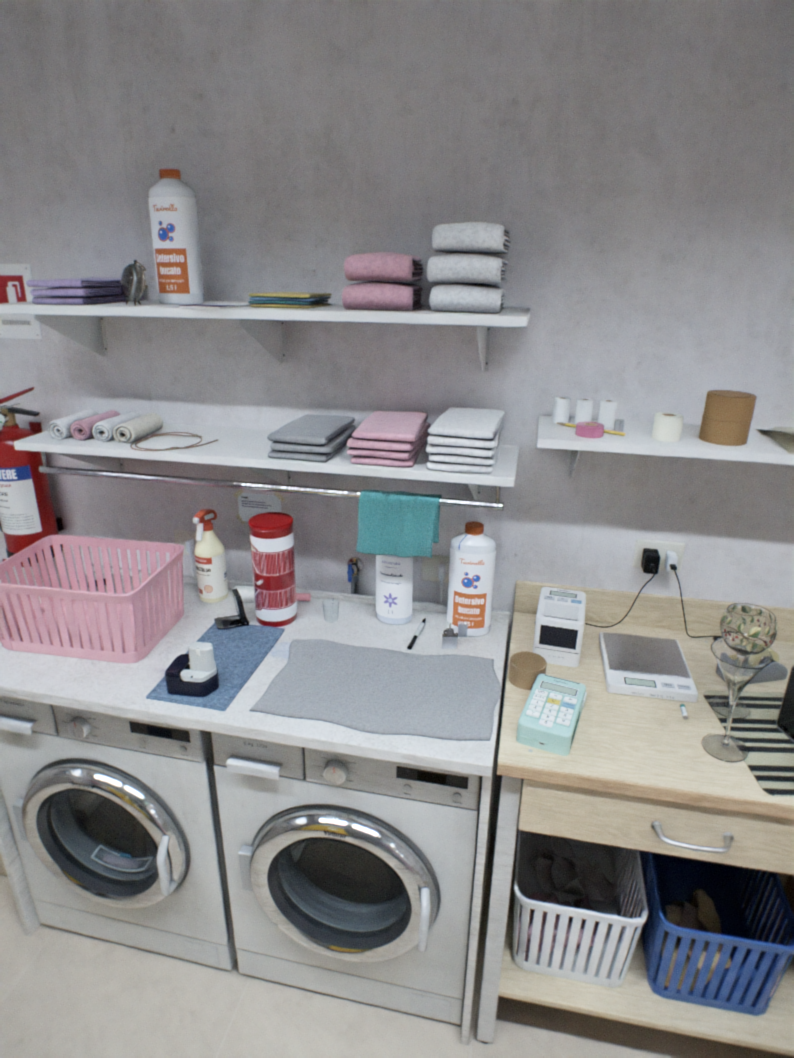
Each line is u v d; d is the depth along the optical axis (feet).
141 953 5.911
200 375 5.818
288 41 4.747
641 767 4.074
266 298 4.745
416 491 5.766
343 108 4.828
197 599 6.059
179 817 5.149
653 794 3.937
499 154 4.718
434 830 4.630
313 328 5.455
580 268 4.868
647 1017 4.830
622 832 4.132
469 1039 5.274
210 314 4.647
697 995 4.872
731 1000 4.818
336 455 5.093
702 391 4.983
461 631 5.268
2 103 5.344
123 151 5.275
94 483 6.459
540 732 4.178
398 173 4.905
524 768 4.071
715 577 5.463
